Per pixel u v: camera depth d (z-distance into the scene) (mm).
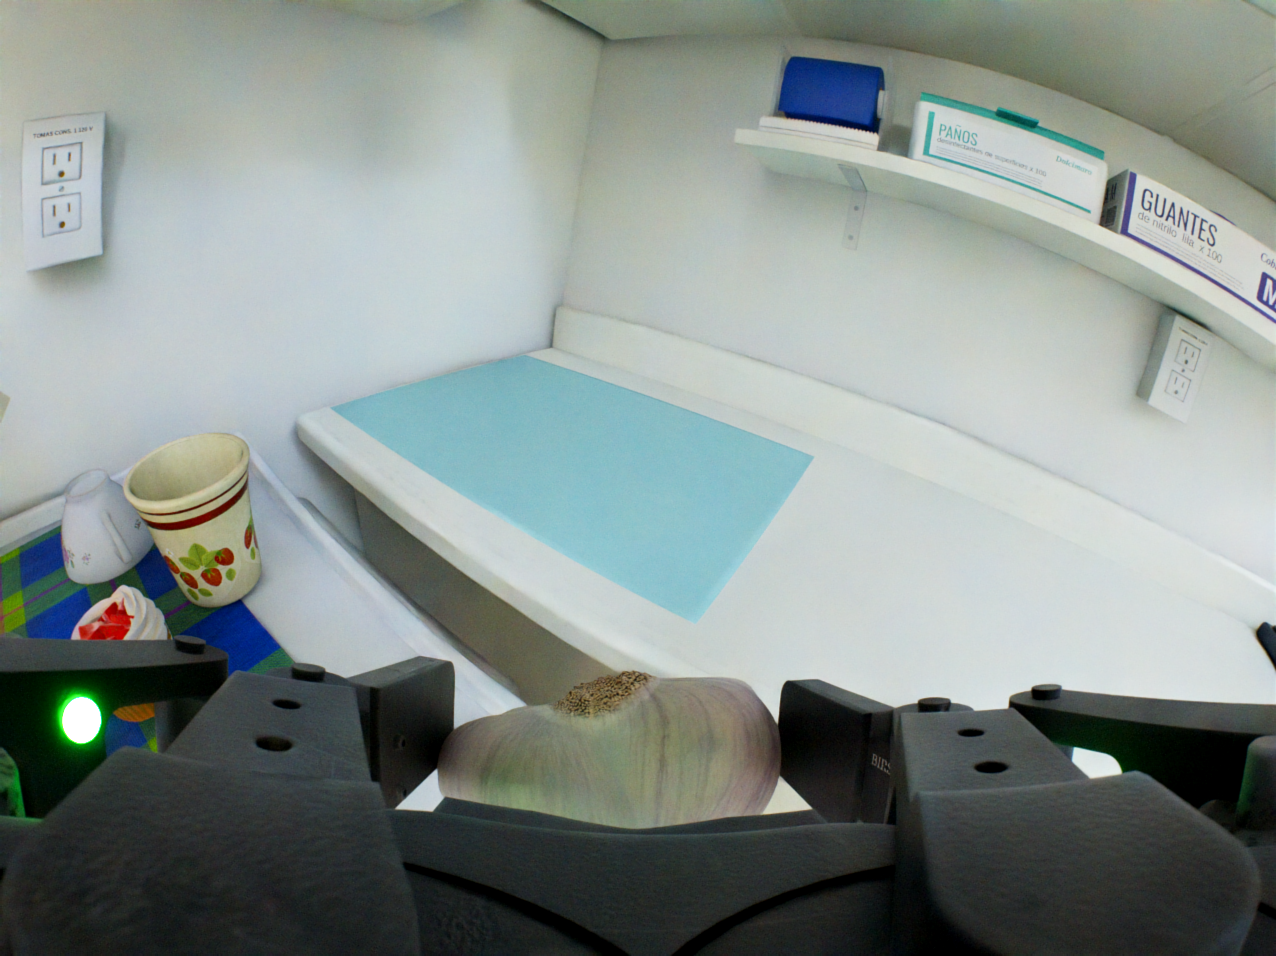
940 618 312
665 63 565
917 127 347
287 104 298
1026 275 432
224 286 330
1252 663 225
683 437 539
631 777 69
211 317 329
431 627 323
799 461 531
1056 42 235
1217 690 206
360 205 426
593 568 321
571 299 788
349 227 427
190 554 190
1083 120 315
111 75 142
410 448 423
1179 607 332
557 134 620
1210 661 242
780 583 334
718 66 532
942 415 546
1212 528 340
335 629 238
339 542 379
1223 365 294
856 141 385
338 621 244
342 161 382
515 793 61
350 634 238
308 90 308
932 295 507
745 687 88
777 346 639
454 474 397
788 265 594
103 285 220
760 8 408
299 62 283
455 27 396
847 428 589
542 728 78
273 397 422
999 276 452
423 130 444
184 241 275
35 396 185
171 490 213
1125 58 190
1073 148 267
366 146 396
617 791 66
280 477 458
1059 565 399
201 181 265
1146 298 345
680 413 604
